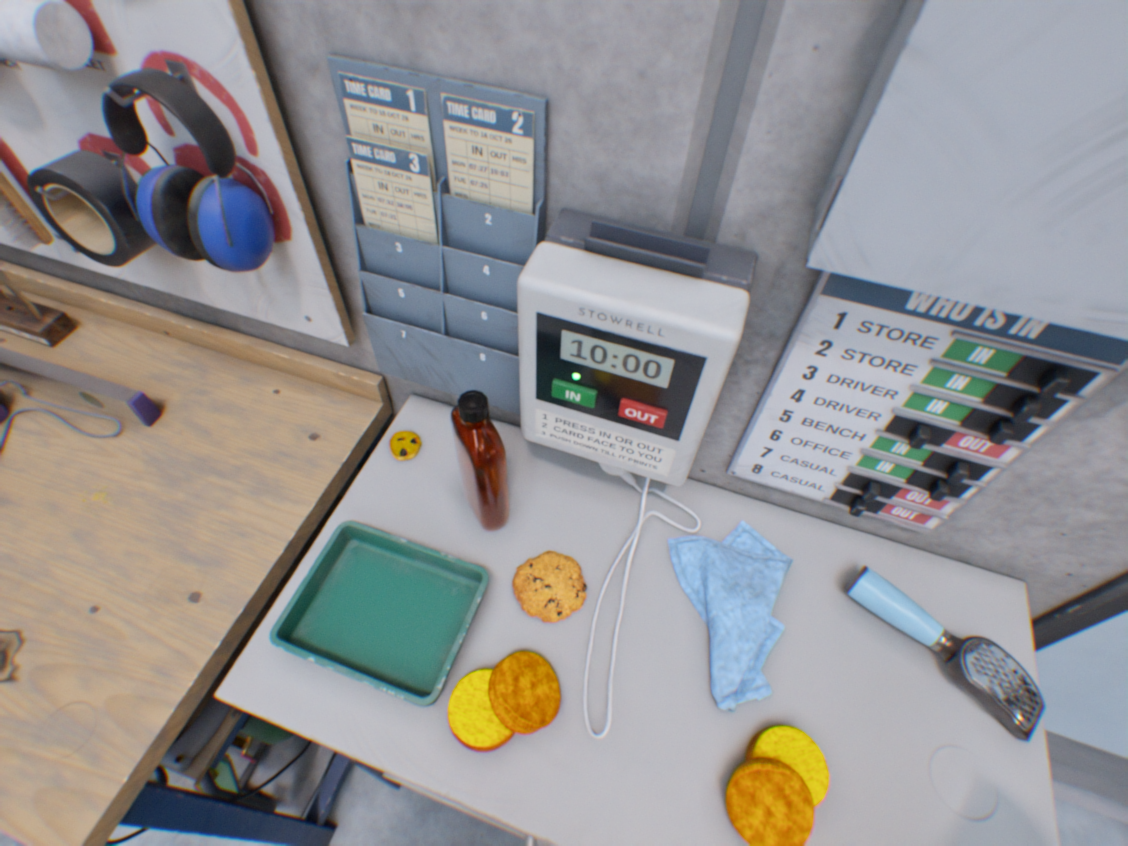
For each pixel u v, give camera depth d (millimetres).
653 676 671
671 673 674
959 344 528
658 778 612
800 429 673
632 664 678
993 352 522
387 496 799
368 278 672
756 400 677
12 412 890
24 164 749
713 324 475
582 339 526
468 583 725
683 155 495
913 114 353
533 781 608
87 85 613
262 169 618
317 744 1311
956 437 607
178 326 952
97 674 676
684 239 543
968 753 634
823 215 417
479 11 465
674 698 658
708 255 507
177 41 536
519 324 544
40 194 657
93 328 996
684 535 776
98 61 584
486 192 572
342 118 571
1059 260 387
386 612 702
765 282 559
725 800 602
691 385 524
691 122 473
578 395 579
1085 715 1147
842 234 422
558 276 504
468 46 488
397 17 490
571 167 538
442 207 592
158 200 595
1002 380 534
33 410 886
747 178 491
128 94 557
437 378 750
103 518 791
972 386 555
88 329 995
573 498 805
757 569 736
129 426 880
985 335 513
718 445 759
